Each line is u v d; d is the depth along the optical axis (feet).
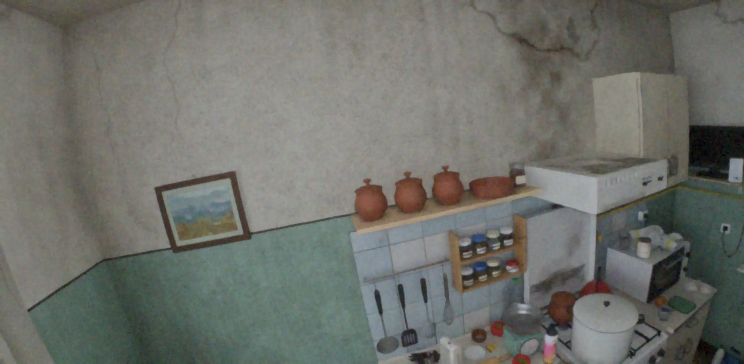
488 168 4.327
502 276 4.427
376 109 3.731
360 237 3.902
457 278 4.222
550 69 4.393
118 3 2.429
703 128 4.787
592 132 4.854
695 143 5.017
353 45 3.512
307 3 3.257
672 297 4.319
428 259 4.243
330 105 3.559
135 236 3.044
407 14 3.632
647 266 4.313
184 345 3.415
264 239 3.573
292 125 3.466
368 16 3.498
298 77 3.391
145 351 3.236
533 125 4.448
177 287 3.300
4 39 1.459
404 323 4.309
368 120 3.724
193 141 3.134
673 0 4.374
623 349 3.205
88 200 2.770
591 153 4.629
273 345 3.809
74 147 2.616
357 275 4.009
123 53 2.663
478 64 4.027
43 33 1.992
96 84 2.605
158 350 3.299
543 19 4.223
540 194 4.046
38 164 2.021
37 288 1.770
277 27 3.209
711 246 5.249
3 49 1.467
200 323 3.454
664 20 5.171
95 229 2.845
